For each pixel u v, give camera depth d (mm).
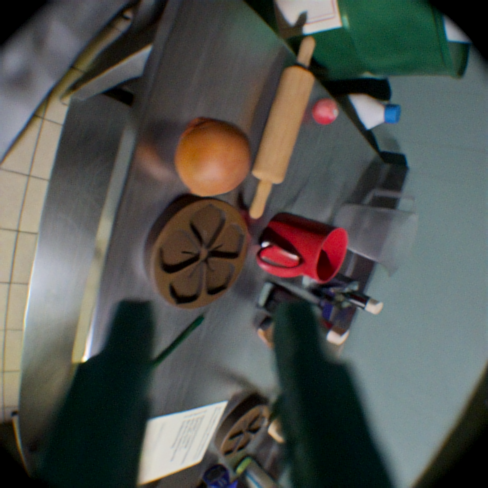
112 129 802
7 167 802
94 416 52
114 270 267
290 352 77
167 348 348
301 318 81
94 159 796
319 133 424
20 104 264
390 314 617
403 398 568
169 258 287
